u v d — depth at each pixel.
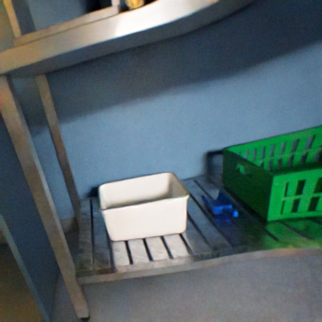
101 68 0.986
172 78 0.979
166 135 1.090
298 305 0.734
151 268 0.724
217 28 0.886
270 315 0.717
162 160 1.146
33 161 0.589
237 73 0.946
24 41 0.534
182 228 0.814
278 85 0.960
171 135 1.088
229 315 0.737
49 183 1.254
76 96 1.045
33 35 0.527
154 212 0.790
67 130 1.117
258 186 0.753
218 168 1.139
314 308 0.728
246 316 0.723
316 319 0.708
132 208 0.791
